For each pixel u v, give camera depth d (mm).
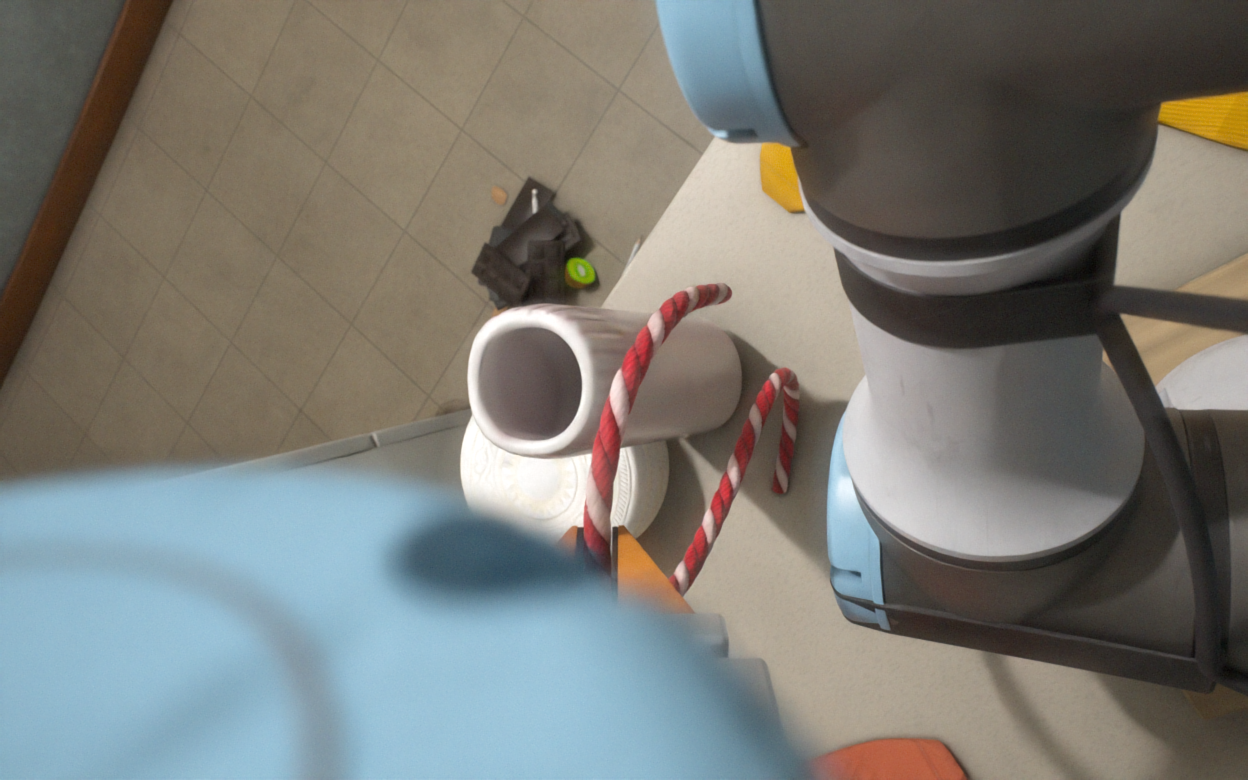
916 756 537
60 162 2010
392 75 1746
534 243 1555
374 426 1842
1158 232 468
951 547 283
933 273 195
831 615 554
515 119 1646
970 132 164
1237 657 293
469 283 1719
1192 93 156
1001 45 149
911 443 271
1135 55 146
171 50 1967
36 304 2199
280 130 1870
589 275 1589
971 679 525
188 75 1955
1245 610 284
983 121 162
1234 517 285
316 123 1831
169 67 1974
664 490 588
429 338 1768
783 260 547
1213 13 138
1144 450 304
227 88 1915
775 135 180
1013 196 176
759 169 548
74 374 2184
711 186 561
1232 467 292
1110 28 143
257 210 1914
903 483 287
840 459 338
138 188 2046
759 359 558
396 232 1777
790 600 564
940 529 283
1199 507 240
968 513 277
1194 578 261
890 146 172
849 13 151
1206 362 427
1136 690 492
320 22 1803
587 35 1574
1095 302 201
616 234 1584
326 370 1879
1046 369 229
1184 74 149
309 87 1829
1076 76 152
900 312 219
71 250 2149
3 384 2286
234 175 1930
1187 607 290
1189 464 296
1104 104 162
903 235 189
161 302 2050
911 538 292
